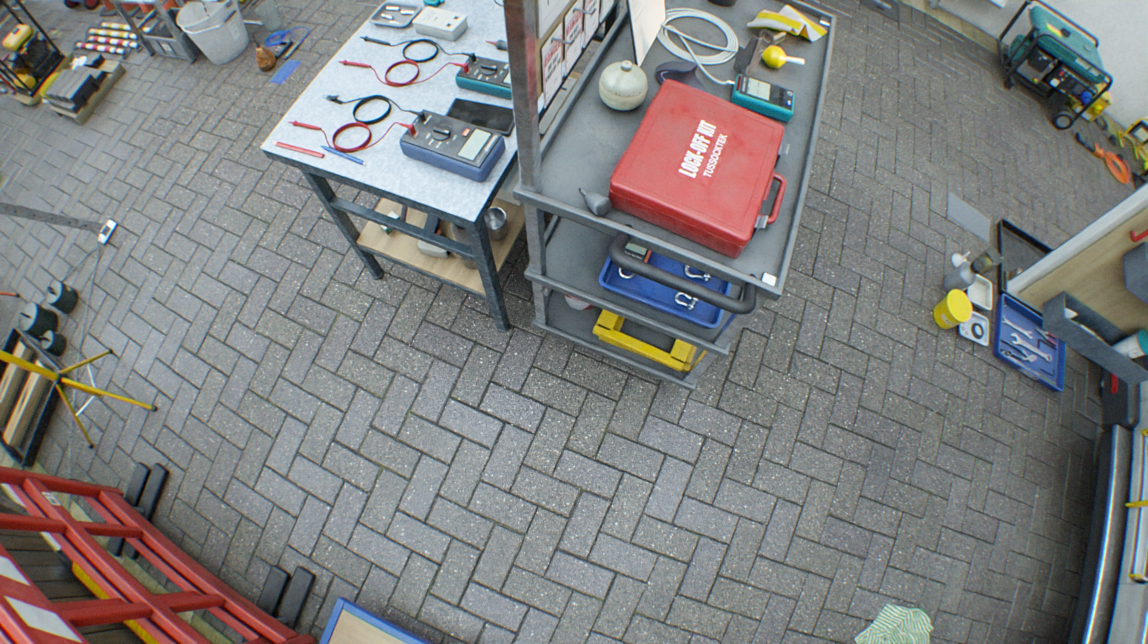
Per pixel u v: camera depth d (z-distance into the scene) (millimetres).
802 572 1562
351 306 1858
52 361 1735
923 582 1525
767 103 1054
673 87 1013
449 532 1610
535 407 1748
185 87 2286
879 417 1732
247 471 1653
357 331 1831
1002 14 2382
